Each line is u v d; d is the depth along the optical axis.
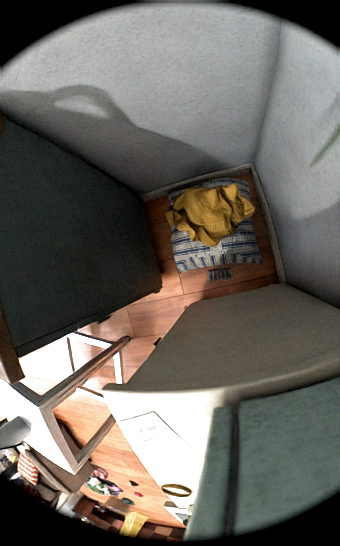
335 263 0.352
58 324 0.307
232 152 0.672
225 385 0.214
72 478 0.940
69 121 0.319
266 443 0.118
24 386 0.471
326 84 0.151
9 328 0.206
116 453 1.254
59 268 0.342
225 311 0.586
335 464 0.063
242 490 0.076
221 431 0.152
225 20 0.129
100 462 1.347
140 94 0.311
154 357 0.369
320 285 0.454
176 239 0.721
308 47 0.118
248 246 0.683
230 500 0.073
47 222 0.326
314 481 0.058
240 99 0.370
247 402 0.187
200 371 0.278
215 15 0.118
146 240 0.843
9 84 0.136
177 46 0.193
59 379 1.284
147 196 0.928
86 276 0.421
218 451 0.126
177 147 0.578
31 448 0.842
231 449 0.128
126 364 1.108
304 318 0.352
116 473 1.321
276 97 0.323
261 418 0.154
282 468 0.085
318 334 0.268
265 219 0.864
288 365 0.211
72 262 0.384
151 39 0.167
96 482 1.331
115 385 0.263
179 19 0.128
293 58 0.171
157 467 0.249
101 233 0.517
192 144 0.576
